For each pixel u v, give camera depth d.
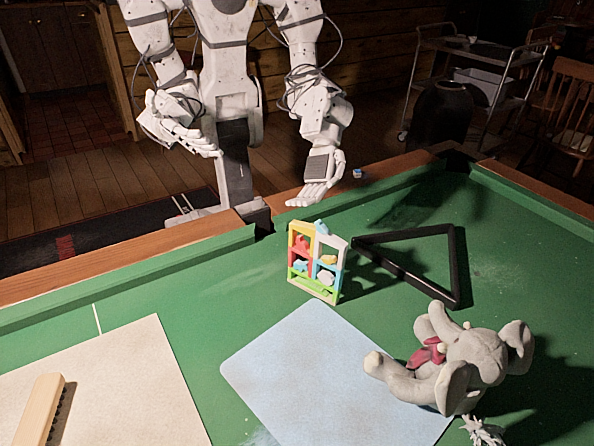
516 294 0.940
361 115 3.924
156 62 1.110
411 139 2.551
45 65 3.913
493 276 0.989
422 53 4.593
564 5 5.157
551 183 2.909
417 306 0.903
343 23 3.797
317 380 0.743
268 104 3.839
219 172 1.403
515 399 0.726
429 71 4.828
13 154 2.890
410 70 4.639
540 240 1.112
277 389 0.727
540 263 1.033
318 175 0.860
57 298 0.848
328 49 3.865
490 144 2.972
